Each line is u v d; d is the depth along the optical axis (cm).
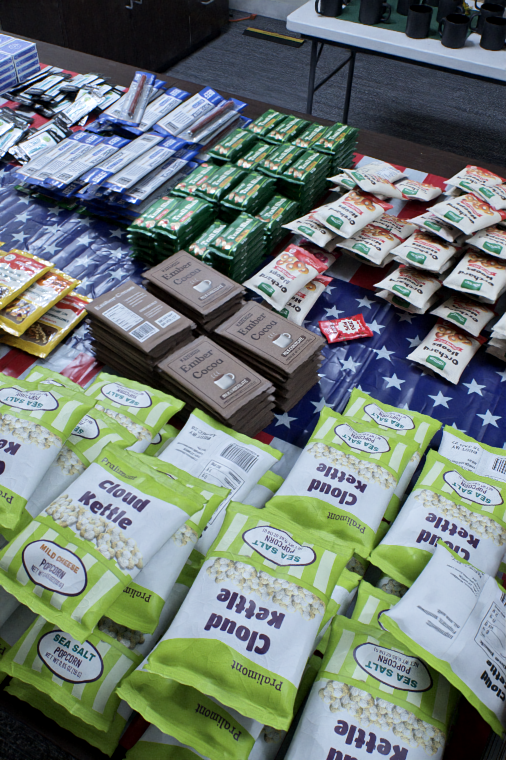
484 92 408.4
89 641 79.0
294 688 67.5
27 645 79.8
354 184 148.9
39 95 185.8
